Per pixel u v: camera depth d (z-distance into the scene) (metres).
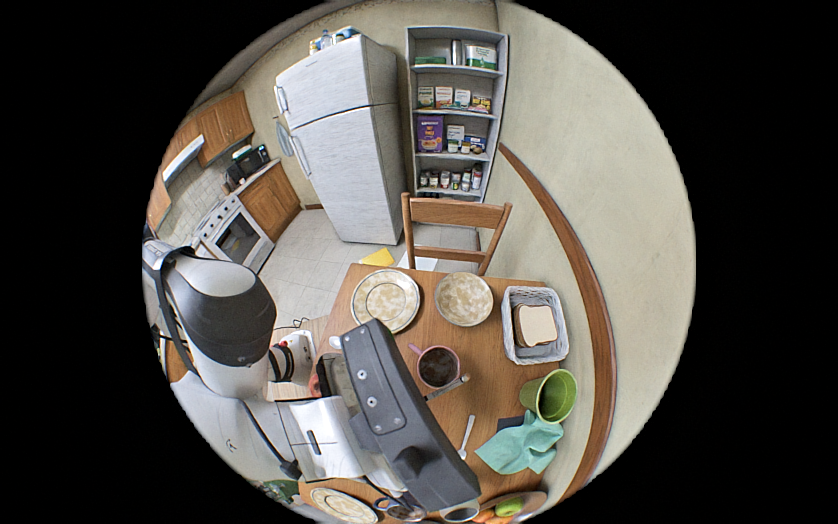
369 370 0.074
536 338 0.303
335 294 1.257
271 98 0.695
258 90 0.520
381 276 0.472
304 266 1.445
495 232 0.518
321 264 1.452
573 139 0.256
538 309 0.344
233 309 0.062
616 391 0.088
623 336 0.130
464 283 0.433
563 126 0.277
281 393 0.367
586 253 0.277
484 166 1.218
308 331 0.522
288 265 1.463
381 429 0.053
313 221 1.890
